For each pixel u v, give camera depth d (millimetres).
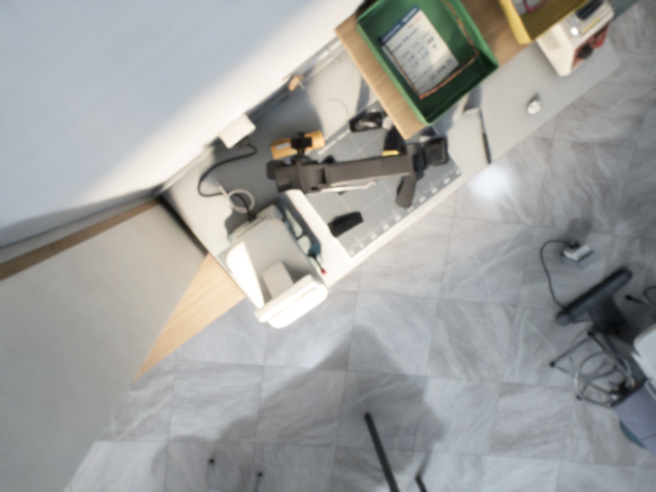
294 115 1443
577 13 1301
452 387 2689
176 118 661
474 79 1005
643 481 2959
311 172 1087
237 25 460
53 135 385
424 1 964
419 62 985
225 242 1492
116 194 943
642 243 2654
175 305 1027
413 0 961
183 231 1467
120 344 740
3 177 398
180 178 1438
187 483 2602
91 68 317
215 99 739
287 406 2588
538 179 2510
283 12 544
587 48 1392
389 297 2538
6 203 475
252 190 1471
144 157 771
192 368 2480
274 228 1140
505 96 1511
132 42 324
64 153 450
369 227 1540
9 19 215
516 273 2600
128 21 293
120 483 2553
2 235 594
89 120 411
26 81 275
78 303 717
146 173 963
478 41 965
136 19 298
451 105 973
